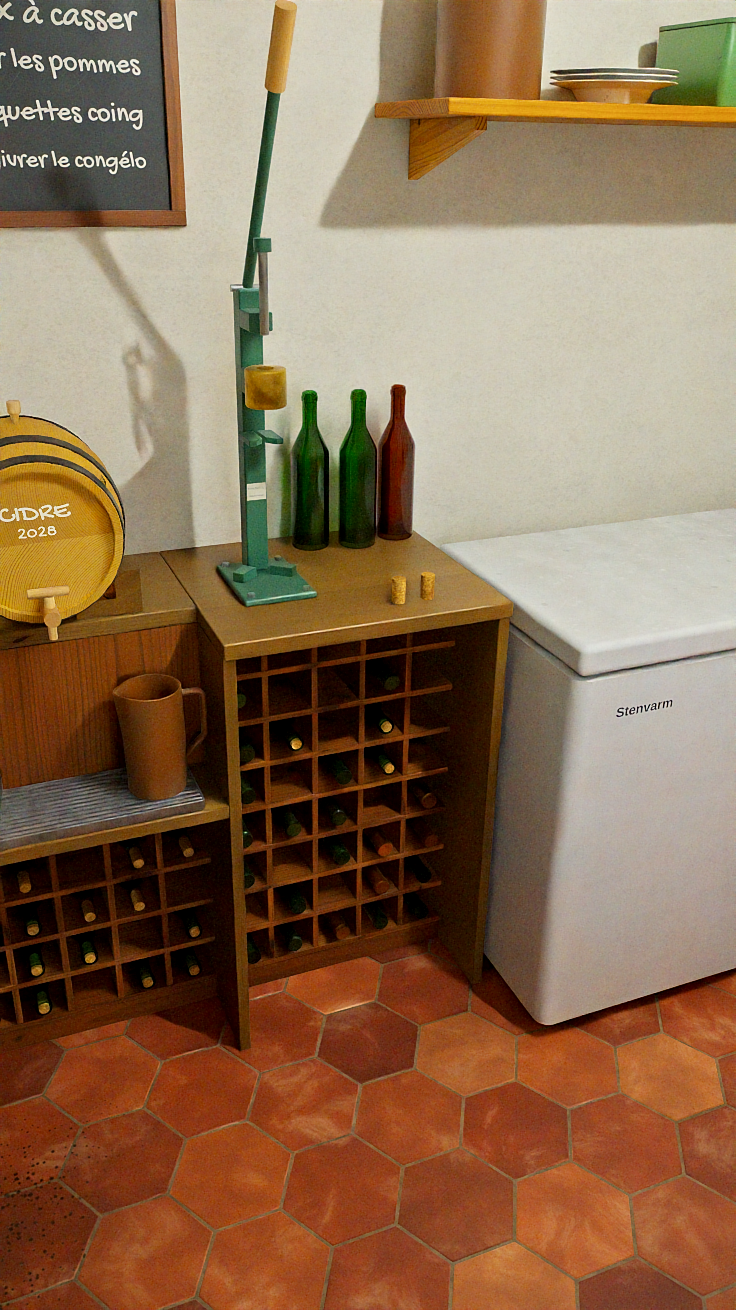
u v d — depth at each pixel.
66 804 1.791
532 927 2.036
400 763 2.150
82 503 1.649
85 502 1.650
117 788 1.842
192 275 1.907
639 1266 1.676
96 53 1.708
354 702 2.036
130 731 1.752
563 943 1.996
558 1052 2.072
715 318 2.363
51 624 1.616
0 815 1.786
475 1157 1.856
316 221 1.952
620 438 2.393
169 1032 2.104
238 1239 1.707
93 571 1.697
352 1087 1.988
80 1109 1.933
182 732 1.787
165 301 1.907
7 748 1.805
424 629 1.824
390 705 2.154
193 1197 1.775
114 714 1.855
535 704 1.898
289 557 2.059
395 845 2.246
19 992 2.113
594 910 1.992
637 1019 2.155
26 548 1.643
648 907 2.047
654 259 2.247
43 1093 1.968
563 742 1.829
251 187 1.886
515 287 2.152
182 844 2.016
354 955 2.295
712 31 1.869
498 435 2.272
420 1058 2.054
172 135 1.790
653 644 1.779
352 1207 1.762
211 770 1.922
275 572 1.935
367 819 2.176
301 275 1.980
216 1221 1.736
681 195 2.211
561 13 1.971
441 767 2.183
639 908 2.039
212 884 2.073
